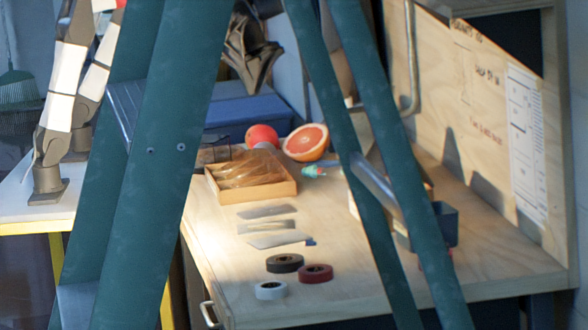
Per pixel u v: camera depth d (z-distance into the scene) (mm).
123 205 2017
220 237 3456
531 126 3068
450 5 2874
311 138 3945
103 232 2459
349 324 3054
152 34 2371
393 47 4101
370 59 1985
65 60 3832
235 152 4090
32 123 9345
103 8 3834
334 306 2981
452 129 3643
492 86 3288
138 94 2286
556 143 2939
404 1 3825
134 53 2379
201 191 3831
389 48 4147
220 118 5578
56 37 3863
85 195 2441
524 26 2933
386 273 2493
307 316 2985
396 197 2038
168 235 2026
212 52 1977
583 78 2813
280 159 4018
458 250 3161
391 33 4102
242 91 5953
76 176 4045
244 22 3867
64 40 3814
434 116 3787
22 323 6007
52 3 9865
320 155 3929
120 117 2157
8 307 6208
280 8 4051
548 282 2979
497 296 2983
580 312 3002
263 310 2983
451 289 2049
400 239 3219
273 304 3007
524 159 3140
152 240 2027
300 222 3482
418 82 3894
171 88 1986
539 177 3063
